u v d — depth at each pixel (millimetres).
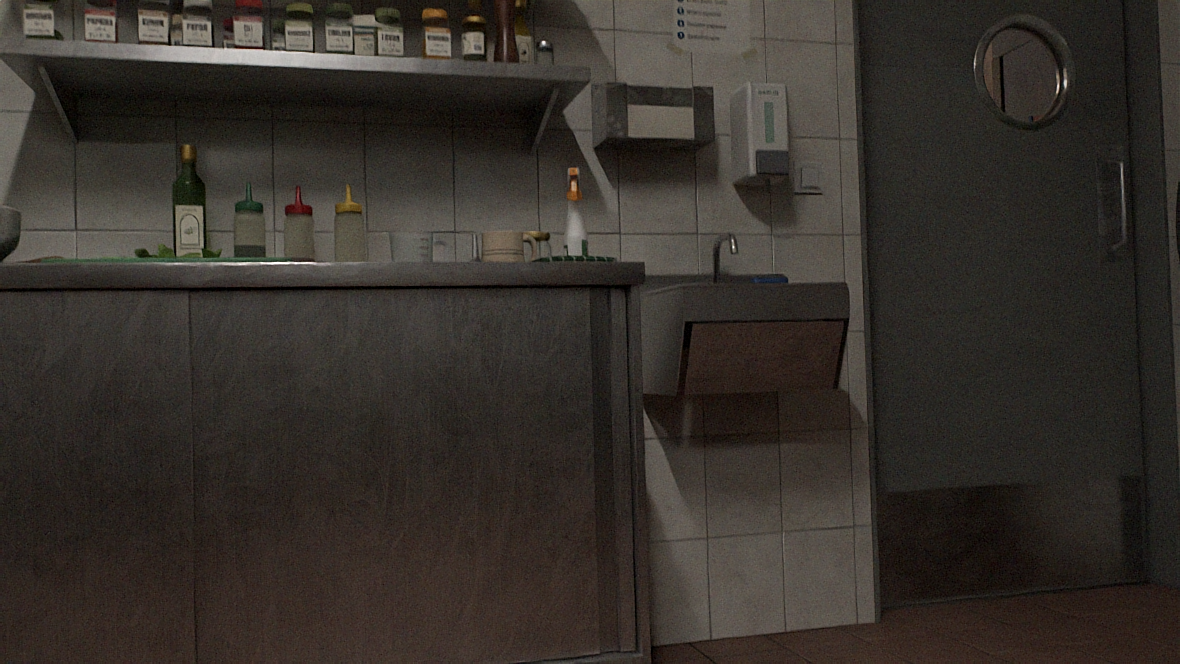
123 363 1634
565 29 2451
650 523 2463
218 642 1677
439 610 1773
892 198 2787
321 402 1734
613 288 1878
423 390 1780
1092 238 2955
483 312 1813
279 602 1704
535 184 2418
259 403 1708
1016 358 2872
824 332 2234
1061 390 2908
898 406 2768
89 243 2159
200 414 1683
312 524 1723
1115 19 3004
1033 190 2907
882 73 2793
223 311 1698
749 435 2539
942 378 2807
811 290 2224
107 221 2169
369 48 2197
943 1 2852
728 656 2358
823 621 2573
